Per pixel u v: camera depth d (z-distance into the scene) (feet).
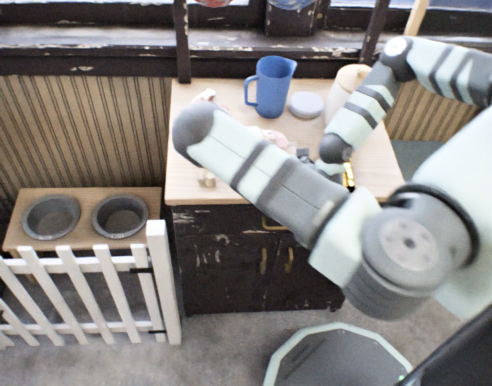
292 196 1.691
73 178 6.108
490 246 1.595
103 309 5.814
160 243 3.687
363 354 4.852
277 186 1.717
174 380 5.333
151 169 6.059
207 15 4.520
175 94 4.434
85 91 4.968
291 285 5.093
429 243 1.534
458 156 1.719
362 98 2.917
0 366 5.284
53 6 4.333
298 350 4.836
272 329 5.785
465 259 1.650
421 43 2.797
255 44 4.470
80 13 4.414
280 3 3.640
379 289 1.500
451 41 4.620
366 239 1.537
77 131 5.452
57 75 4.702
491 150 1.721
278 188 1.719
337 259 1.598
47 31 4.397
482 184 1.609
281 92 4.047
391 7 4.567
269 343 5.672
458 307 1.887
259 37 4.547
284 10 4.351
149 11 4.448
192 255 4.445
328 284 5.128
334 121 2.975
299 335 4.944
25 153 5.671
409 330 5.889
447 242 1.560
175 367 5.423
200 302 5.298
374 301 1.573
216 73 4.805
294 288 5.159
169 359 5.479
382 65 2.932
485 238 1.595
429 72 2.677
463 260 1.634
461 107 5.516
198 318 5.815
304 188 1.685
